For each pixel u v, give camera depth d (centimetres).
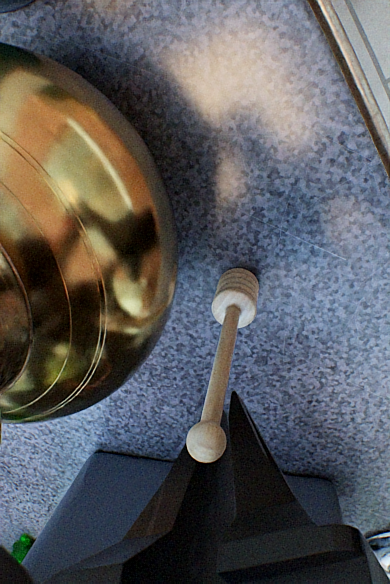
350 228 20.3
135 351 15.4
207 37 17.7
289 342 23.7
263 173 19.9
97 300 13.3
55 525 24.2
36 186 11.9
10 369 13.1
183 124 19.5
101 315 13.6
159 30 17.9
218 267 22.4
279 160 19.5
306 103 18.2
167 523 12.0
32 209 11.9
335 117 18.3
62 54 18.9
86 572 10.1
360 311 22.2
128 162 13.3
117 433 29.1
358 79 25.5
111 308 13.7
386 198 19.4
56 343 13.6
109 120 13.3
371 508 28.5
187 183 20.7
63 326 13.3
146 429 28.5
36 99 12.0
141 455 29.7
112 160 12.8
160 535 11.5
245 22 17.2
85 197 12.3
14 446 31.7
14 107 11.7
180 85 18.8
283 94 18.2
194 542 12.4
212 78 18.4
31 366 13.9
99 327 13.8
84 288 13.0
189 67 18.4
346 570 8.0
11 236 11.9
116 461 28.9
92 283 13.1
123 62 18.7
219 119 19.1
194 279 22.9
